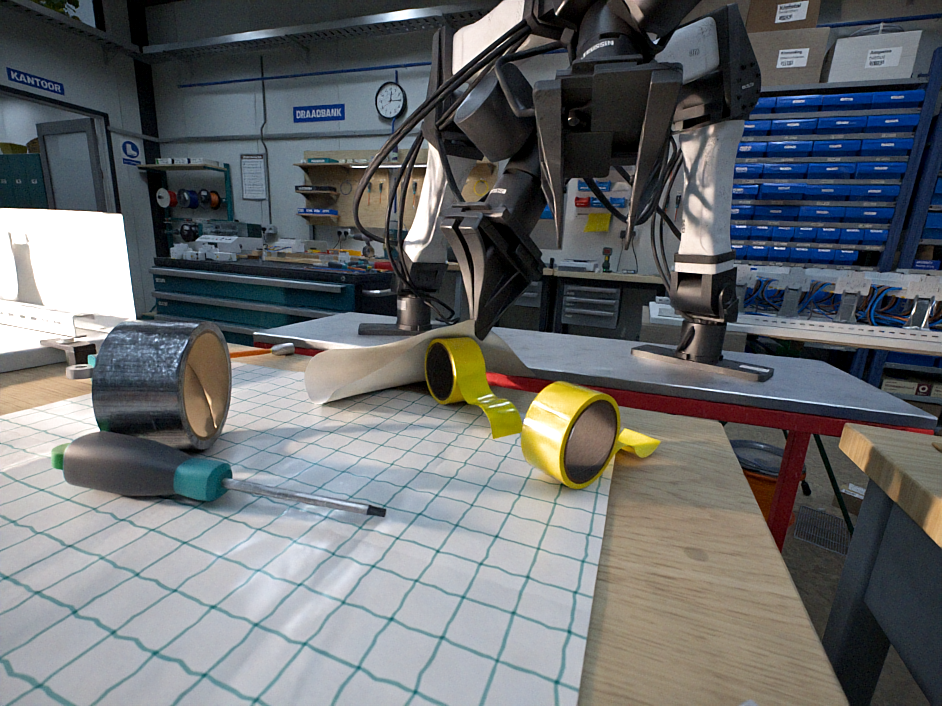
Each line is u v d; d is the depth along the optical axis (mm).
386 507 271
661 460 358
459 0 3555
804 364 747
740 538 262
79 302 639
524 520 266
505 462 337
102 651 169
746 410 563
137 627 180
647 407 597
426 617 192
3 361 475
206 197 4630
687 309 675
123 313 610
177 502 264
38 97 3950
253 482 289
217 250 2132
